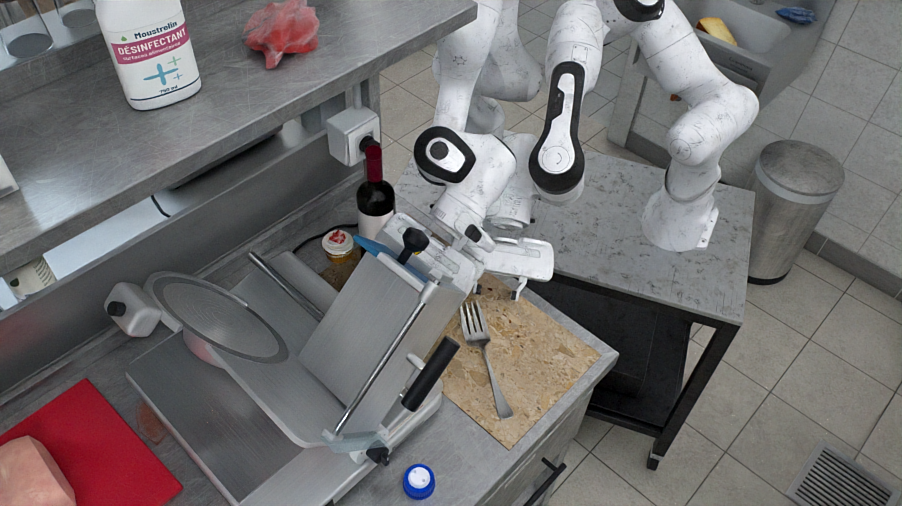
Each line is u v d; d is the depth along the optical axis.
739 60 2.165
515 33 1.530
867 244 2.605
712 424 2.270
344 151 1.436
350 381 1.160
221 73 0.992
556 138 1.270
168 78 0.914
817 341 2.498
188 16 1.066
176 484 1.155
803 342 2.494
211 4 1.084
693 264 1.704
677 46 1.457
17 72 0.928
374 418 1.100
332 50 1.038
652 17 1.408
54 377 1.270
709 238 1.751
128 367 1.256
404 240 1.074
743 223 1.802
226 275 1.462
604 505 2.084
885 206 2.482
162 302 1.100
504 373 1.326
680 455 2.196
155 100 0.924
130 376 1.246
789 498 2.113
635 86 2.952
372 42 1.055
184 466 1.192
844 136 2.454
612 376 2.040
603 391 2.088
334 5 1.123
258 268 1.366
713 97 1.506
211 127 0.913
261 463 1.143
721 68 2.217
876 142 2.388
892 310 2.600
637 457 2.188
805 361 2.441
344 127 1.409
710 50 2.215
